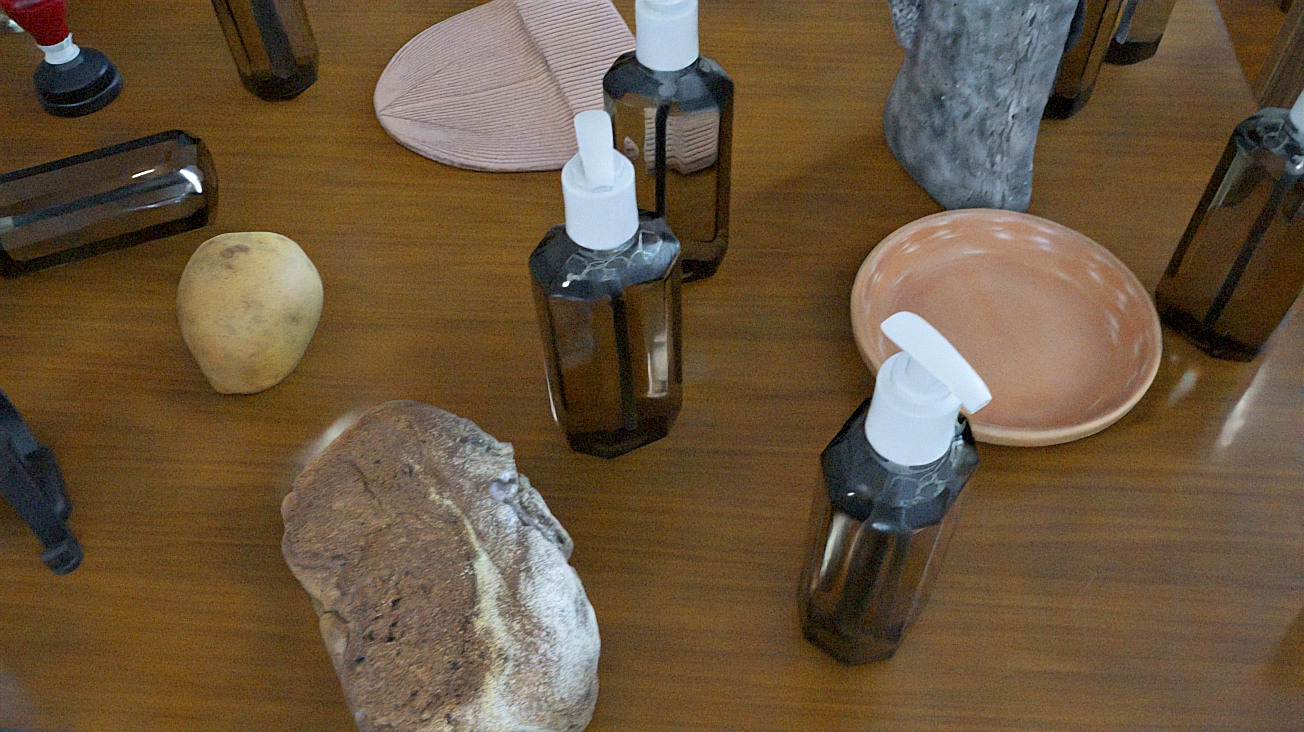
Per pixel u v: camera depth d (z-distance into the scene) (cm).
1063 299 60.3
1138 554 51.3
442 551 43.5
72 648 49.8
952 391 34.3
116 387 59.2
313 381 59.1
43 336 61.7
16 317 62.6
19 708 48.1
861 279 58.9
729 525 52.9
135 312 62.6
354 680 41.6
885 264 60.7
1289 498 53.0
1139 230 64.5
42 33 70.1
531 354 59.9
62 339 61.5
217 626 50.3
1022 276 61.4
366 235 66.0
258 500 54.5
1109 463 54.5
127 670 49.1
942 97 62.0
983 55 57.5
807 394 57.7
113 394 58.9
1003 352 57.8
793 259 63.8
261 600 51.1
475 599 42.2
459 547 43.5
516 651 40.5
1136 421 56.1
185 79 76.1
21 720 47.7
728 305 61.7
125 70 77.0
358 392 58.6
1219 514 52.6
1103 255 59.6
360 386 58.8
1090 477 54.0
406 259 64.6
